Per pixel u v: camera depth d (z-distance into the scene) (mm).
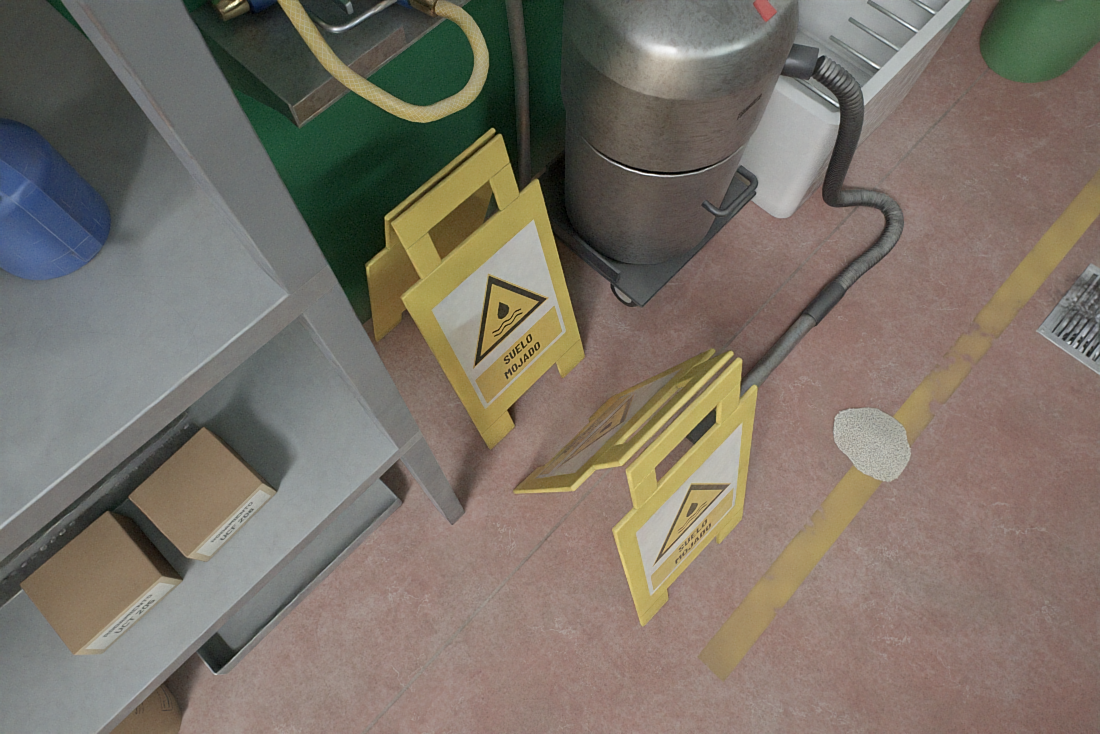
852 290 1568
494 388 1317
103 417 455
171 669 786
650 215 1279
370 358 642
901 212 1601
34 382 463
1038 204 1648
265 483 807
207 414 875
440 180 974
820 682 1283
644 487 878
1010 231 1623
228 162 372
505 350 1276
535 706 1267
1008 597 1337
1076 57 1715
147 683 766
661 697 1273
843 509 1394
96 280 490
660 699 1272
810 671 1289
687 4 944
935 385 1487
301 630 1312
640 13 957
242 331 477
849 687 1280
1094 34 1636
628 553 987
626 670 1289
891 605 1331
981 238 1616
